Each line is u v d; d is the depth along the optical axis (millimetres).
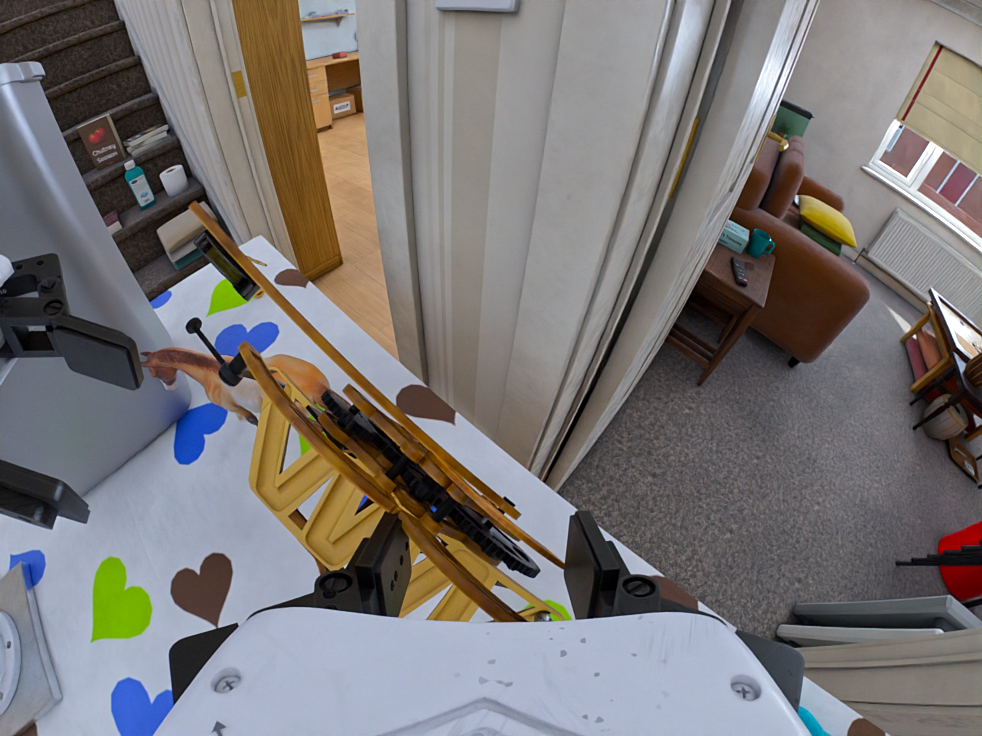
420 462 142
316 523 179
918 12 1047
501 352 498
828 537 1037
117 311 250
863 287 1095
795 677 50
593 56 186
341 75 3438
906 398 1519
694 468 1231
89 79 842
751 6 176
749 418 1378
